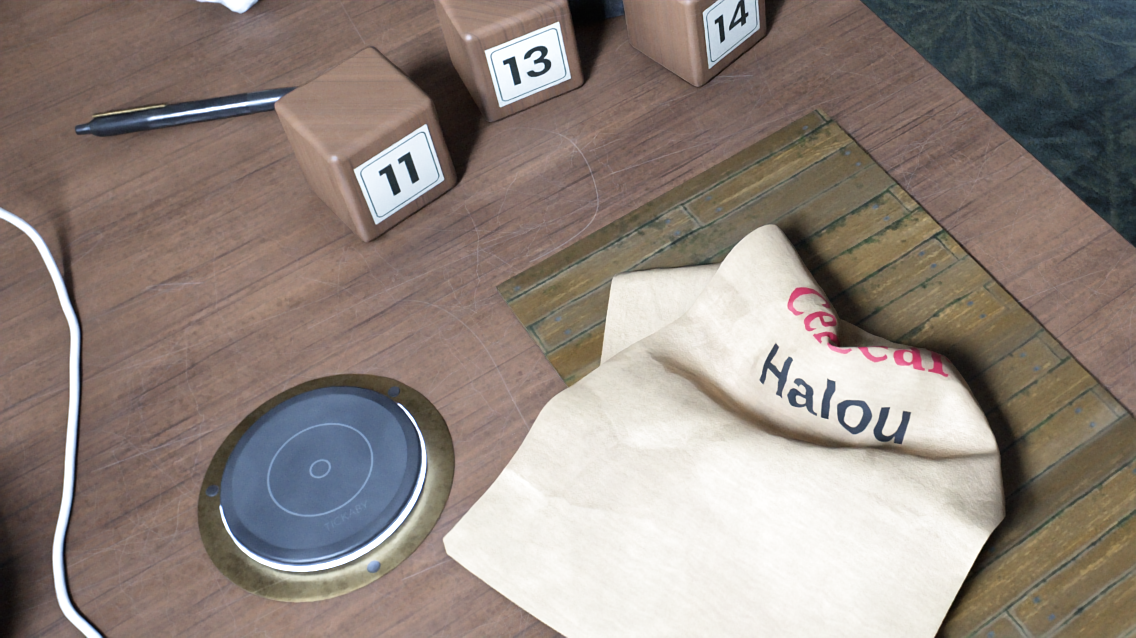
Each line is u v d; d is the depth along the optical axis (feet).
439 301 2.501
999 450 2.278
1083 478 2.243
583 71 2.853
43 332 2.477
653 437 2.188
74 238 2.608
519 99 2.750
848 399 2.185
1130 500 2.217
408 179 2.555
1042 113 6.710
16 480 2.293
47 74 2.880
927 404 2.199
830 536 2.037
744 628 2.027
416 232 2.600
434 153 2.566
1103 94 6.779
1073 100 6.758
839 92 2.801
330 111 2.476
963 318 2.441
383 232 2.587
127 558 2.203
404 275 2.538
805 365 2.205
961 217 2.595
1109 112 6.704
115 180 2.696
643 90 2.816
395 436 2.282
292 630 2.123
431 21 2.955
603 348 2.392
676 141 2.728
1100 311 2.457
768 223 2.582
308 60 2.889
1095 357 2.398
